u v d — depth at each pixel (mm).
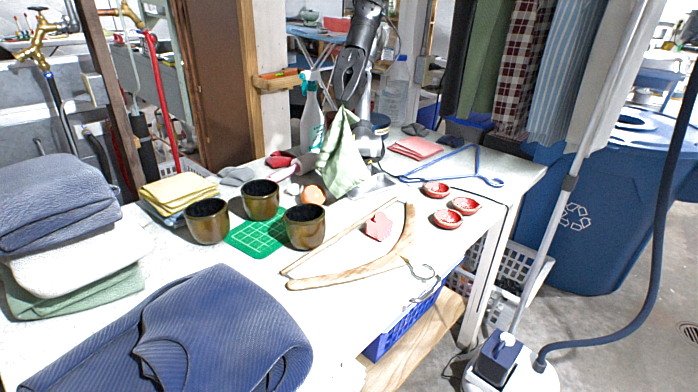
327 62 5735
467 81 1280
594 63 1033
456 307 1563
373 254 808
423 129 1439
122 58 2867
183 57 2204
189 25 2029
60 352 579
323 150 895
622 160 1578
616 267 1877
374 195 1023
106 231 636
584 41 1105
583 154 1068
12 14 4450
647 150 1511
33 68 1393
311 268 762
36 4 4567
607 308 1915
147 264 754
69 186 607
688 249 2372
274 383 522
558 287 2009
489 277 1422
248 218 906
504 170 1189
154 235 836
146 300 641
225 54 1892
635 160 1558
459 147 1336
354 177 895
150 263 757
